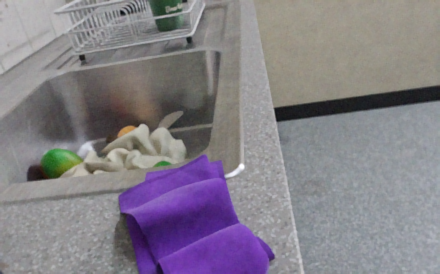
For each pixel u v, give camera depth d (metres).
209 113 0.853
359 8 2.041
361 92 2.272
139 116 0.868
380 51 2.147
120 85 0.839
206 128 0.856
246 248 0.264
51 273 0.309
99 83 0.840
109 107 0.863
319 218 1.596
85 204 0.384
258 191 0.354
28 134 0.707
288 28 2.111
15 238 0.357
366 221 1.535
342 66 2.201
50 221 0.370
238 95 0.544
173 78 0.824
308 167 1.920
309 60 2.194
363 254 1.397
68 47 1.033
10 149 0.652
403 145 1.940
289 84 2.271
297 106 2.332
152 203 0.310
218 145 0.435
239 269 0.257
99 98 0.855
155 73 0.822
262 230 0.309
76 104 0.857
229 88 0.577
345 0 2.025
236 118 0.483
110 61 0.832
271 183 0.361
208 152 0.426
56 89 0.821
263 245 0.277
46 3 1.152
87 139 0.889
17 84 0.804
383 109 2.294
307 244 1.485
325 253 1.432
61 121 0.824
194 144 0.803
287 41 2.147
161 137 0.738
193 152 0.775
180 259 0.269
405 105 2.289
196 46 0.839
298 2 2.042
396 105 2.294
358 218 1.557
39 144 0.733
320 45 2.148
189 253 0.272
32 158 0.705
